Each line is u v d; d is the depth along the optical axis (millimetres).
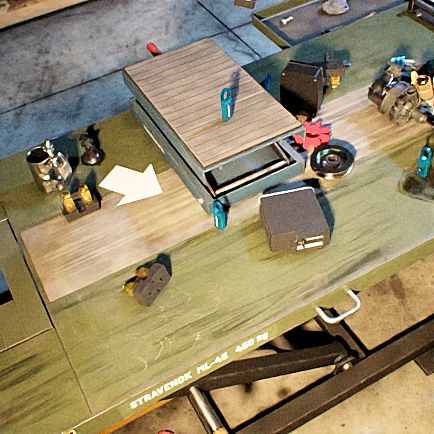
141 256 1191
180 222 1243
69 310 1119
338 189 1271
